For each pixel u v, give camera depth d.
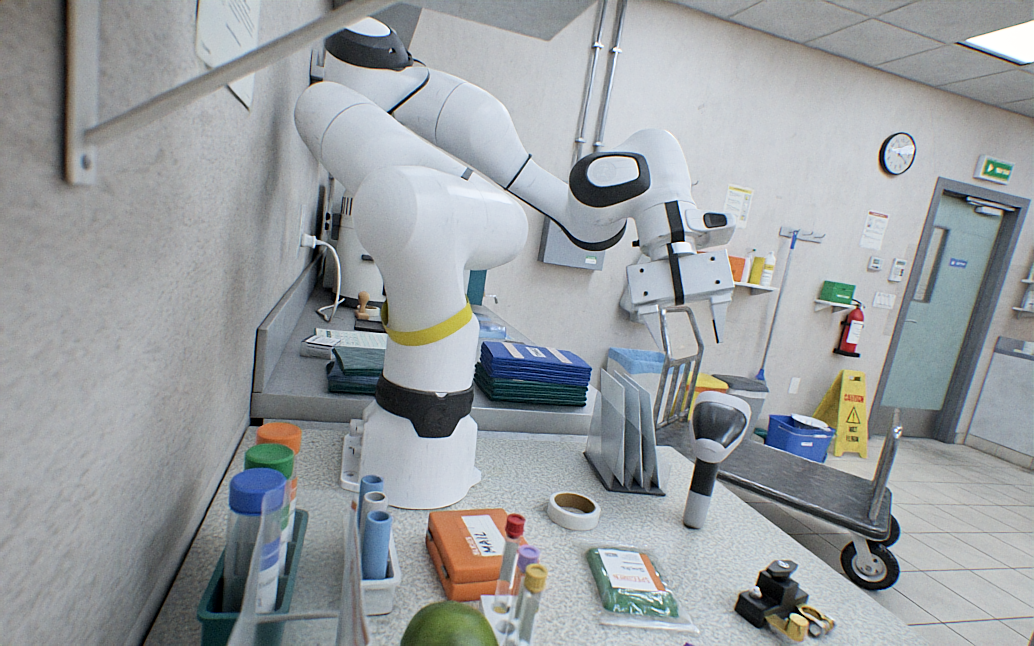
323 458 0.725
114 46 0.260
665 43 3.323
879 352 4.319
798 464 2.708
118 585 0.342
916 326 4.492
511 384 0.959
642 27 3.265
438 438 0.640
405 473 0.635
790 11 3.133
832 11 3.055
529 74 3.150
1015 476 4.098
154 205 0.334
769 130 3.638
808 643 0.508
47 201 0.218
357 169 0.651
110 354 0.293
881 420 4.613
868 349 4.281
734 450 2.766
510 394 0.961
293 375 0.920
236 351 0.657
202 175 0.430
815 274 3.989
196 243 0.435
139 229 0.314
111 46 0.257
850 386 3.940
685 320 3.776
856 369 4.292
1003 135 4.181
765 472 2.525
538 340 3.518
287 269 1.121
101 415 0.290
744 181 3.669
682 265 0.741
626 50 3.269
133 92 0.286
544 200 0.883
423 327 0.608
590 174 0.752
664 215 0.738
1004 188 4.299
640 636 0.482
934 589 2.291
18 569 0.226
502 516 0.581
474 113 0.793
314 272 1.787
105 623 0.328
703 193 3.607
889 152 3.897
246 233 0.638
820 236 3.912
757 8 3.161
